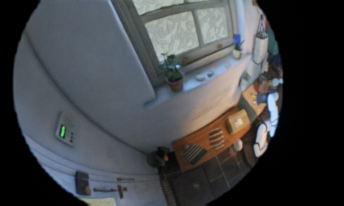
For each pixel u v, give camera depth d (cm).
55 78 40.5
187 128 99.8
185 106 74.4
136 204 37.7
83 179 25.1
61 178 16.6
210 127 104.4
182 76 57.7
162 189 92.7
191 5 44.0
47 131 25.6
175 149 102.7
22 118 14.7
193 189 77.1
